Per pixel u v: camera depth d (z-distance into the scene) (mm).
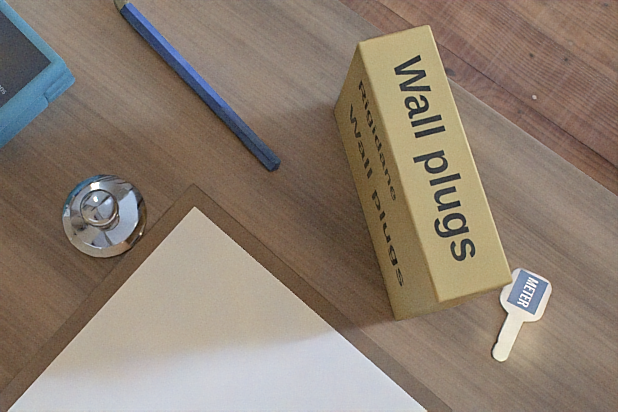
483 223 360
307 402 432
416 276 377
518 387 439
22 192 462
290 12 484
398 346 443
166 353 438
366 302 448
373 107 378
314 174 463
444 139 368
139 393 434
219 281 446
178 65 469
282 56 478
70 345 439
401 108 371
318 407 432
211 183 462
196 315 442
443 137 368
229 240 450
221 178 463
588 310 447
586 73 1376
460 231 360
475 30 1393
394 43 378
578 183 462
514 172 463
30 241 456
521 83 1373
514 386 439
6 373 441
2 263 453
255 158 465
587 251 454
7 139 463
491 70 1378
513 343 442
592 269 452
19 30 453
